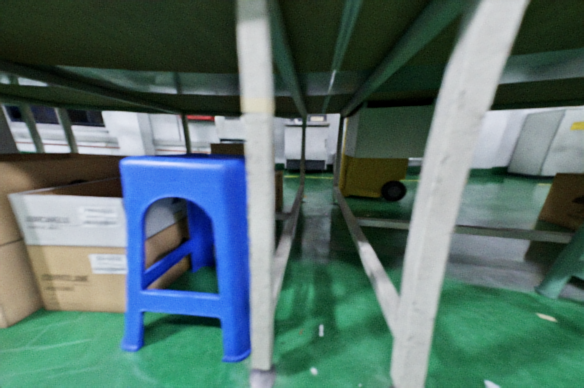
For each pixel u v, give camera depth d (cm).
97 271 62.3
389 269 87.1
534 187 256.6
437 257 33.8
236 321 49.8
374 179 188.7
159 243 69.1
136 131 385.5
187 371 49.7
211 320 61.8
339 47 52.3
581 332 65.4
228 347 50.9
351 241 109.7
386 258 95.0
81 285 64.5
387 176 185.0
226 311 49.3
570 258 73.5
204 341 56.0
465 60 27.1
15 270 63.2
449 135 29.1
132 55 65.1
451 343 58.0
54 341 58.7
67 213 58.4
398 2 38.0
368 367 50.8
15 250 62.8
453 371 51.6
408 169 364.2
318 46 52.6
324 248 101.6
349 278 80.3
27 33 58.2
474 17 26.6
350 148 138.5
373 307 67.4
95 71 84.7
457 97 28.0
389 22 43.5
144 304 52.2
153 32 50.4
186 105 147.7
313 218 141.3
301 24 43.6
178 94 113.5
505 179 308.4
